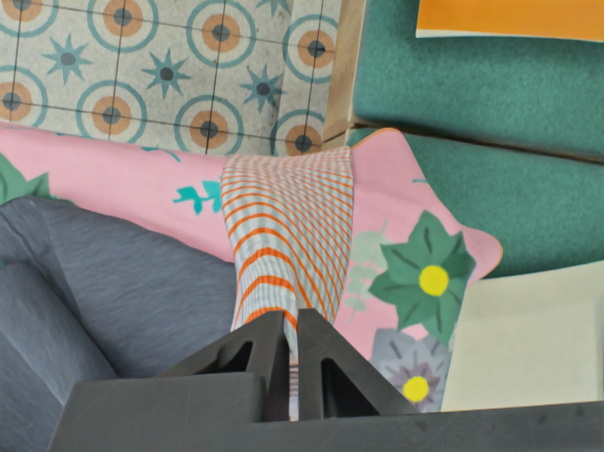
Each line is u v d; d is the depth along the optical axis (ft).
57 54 3.283
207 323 1.037
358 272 1.077
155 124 3.384
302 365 0.363
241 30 3.384
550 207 2.063
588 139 2.059
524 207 2.052
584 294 1.865
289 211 0.654
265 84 3.431
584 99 2.036
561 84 2.021
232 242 0.576
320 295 0.573
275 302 0.426
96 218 0.952
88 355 0.909
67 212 0.931
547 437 0.221
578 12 1.742
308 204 0.801
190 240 1.036
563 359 1.806
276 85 3.439
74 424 0.245
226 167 0.869
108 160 1.004
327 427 0.234
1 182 0.988
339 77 2.839
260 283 0.463
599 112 2.047
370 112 1.978
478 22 1.761
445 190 2.013
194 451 0.230
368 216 1.062
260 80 3.426
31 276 0.937
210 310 1.032
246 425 0.238
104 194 1.008
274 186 0.761
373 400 0.335
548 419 0.228
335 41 3.450
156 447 0.233
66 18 3.268
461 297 1.115
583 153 2.125
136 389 0.259
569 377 1.809
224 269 0.996
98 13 3.288
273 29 3.404
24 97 3.287
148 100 3.366
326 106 3.485
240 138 3.447
